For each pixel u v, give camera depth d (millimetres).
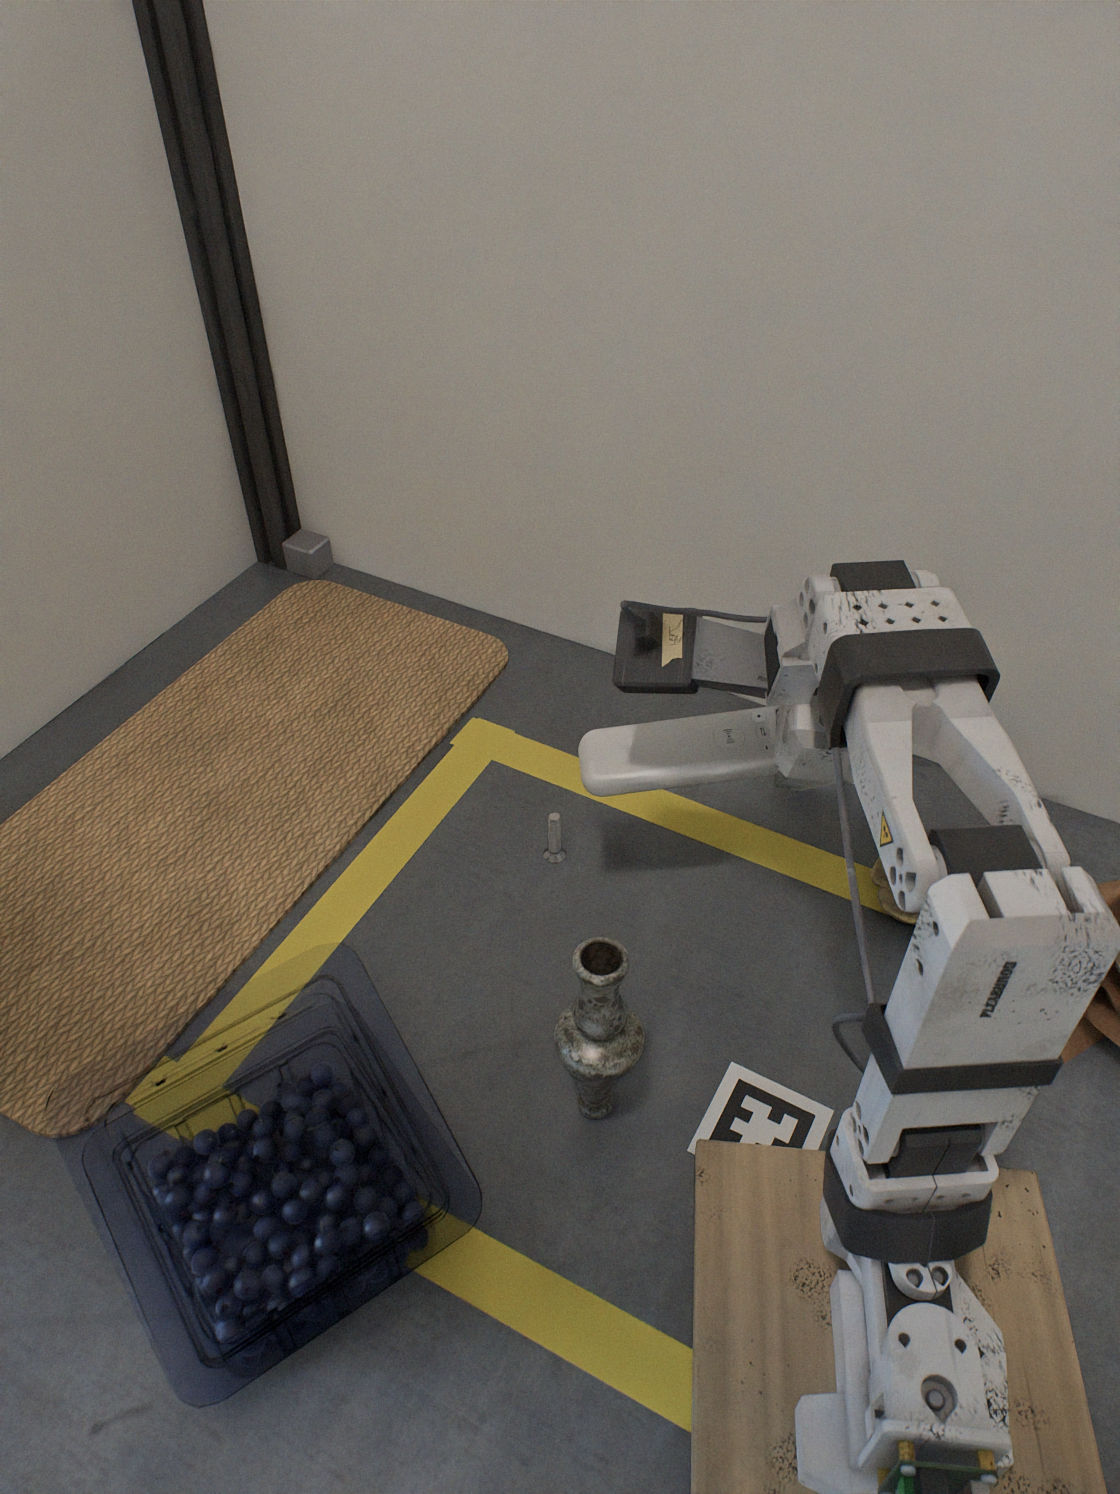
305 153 696
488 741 767
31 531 716
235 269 767
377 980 625
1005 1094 381
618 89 581
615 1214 529
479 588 861
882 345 596
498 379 731
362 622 859
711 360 650
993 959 324
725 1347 476
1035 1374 468
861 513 664
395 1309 498
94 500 753
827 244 578
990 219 534
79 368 708
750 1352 475
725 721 577
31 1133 559
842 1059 588
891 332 590
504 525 808
